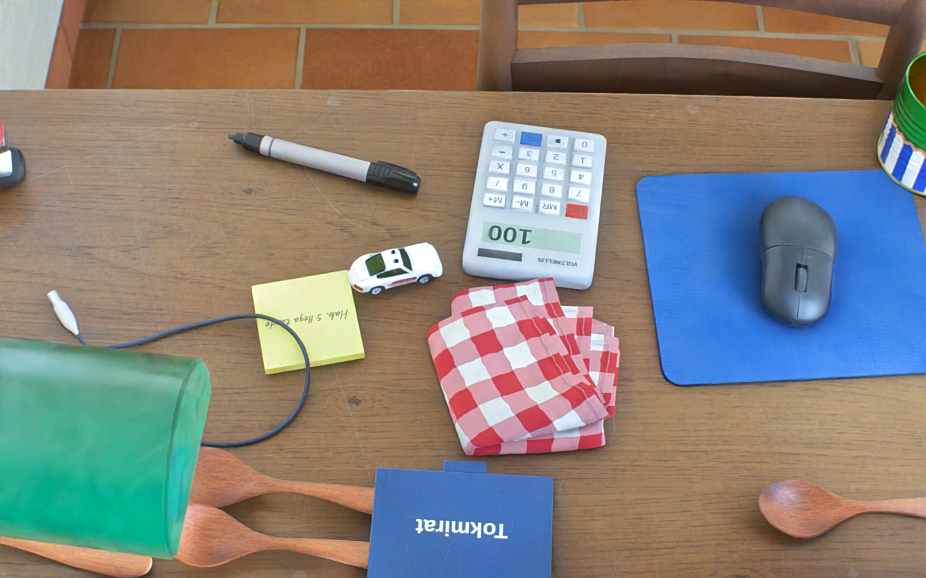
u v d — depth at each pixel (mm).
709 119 1236
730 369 1100
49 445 674
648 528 1033
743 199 1186
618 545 1026
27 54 2009
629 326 1123
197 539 1006
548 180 1177
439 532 1011
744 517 1039
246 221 1167
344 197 1182
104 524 679
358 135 1217
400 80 2244
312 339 1099
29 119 1219
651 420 1080
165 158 1200
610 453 1065
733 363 1103
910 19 1205
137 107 1228
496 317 1106
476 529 1013
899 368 1104
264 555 1015
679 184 1193
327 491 1021
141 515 676
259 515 1031
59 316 1105
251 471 1029
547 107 1238
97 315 1117
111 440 675
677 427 1077
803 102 1249
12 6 1926
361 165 1179
